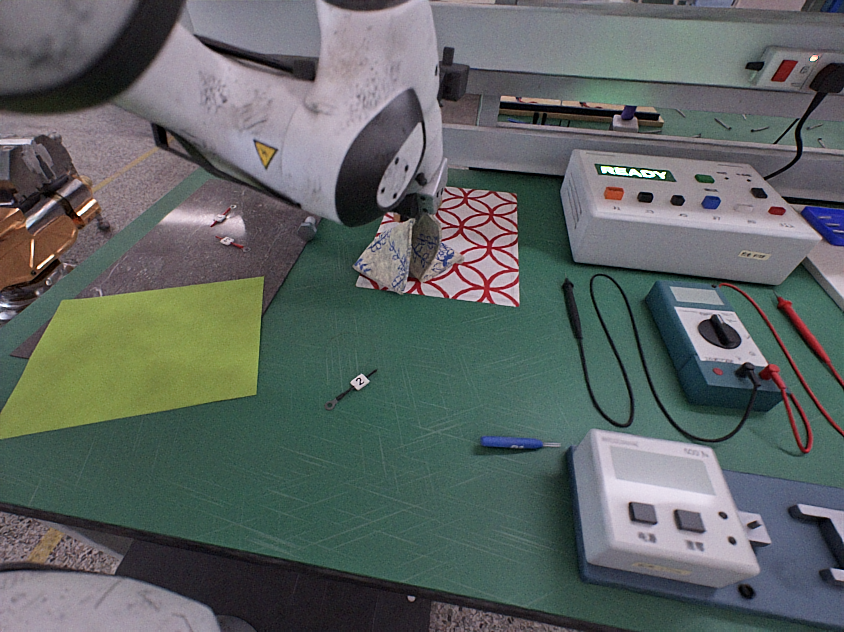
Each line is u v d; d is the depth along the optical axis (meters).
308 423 0.442
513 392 0.477
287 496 0.386
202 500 0.382
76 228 1.746
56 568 0.216
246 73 0.284
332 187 0.270
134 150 2.730
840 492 0.383
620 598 0.334
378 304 0.579
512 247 0.686
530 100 1.260
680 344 0.498
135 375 0.478
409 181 0.323
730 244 0.581
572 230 0.677
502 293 0.601
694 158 0.773
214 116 0.280
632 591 0.334
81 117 3.134
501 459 0.418
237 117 0.278
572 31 0.652
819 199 0.789
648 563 0.308
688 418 0.457
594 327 0.556
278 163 0.278
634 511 0.308
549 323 0.560
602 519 0.313
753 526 0.341
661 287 0.558
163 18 0.116
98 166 2.551
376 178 0.274
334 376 0.488
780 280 0.609
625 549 0.297
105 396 0.460
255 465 0.407
